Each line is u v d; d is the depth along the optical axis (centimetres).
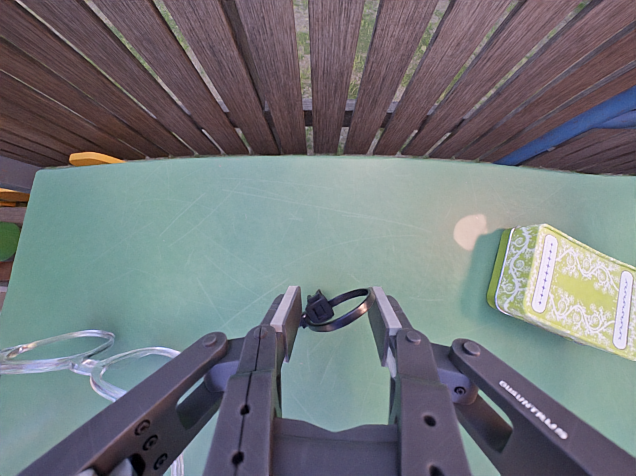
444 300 12.8
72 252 13.6
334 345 12.5
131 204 14.1
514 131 46.3
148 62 29.9
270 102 42.0
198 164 14.5
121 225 13.9
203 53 29.6
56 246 13.7
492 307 12.5
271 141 58.0
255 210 13.9
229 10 24.7
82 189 14.4
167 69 31.8
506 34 24.0
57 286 13.2
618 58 25.9
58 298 13.0
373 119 47.2
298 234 13.6
